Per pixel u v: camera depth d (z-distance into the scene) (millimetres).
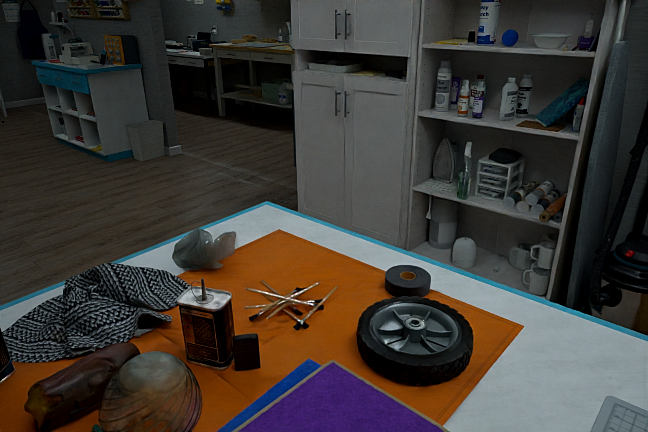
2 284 2662
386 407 646
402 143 2503
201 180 4165
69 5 5152
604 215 2268
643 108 2105
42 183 4147
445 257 2731
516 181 2495
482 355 745
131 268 909
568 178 2385
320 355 749
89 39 5198
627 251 1969
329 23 2581
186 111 6785
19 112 6867
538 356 743
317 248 1072
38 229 3304
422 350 724
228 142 5272
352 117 2665
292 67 5344
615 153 2162
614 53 1859
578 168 2072
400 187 2598
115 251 2998
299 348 765
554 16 2206
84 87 4404
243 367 717
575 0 2133
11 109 7069
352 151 2741
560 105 2144
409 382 687
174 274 980
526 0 2262
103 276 874
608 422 623
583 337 783
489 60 2460
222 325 695
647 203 2147
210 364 724
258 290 847
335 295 901
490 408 650
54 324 793
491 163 2393
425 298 822
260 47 5565
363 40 2474
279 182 4095
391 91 2450
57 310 867
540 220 2231
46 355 755
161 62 4519
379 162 2649
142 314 835
